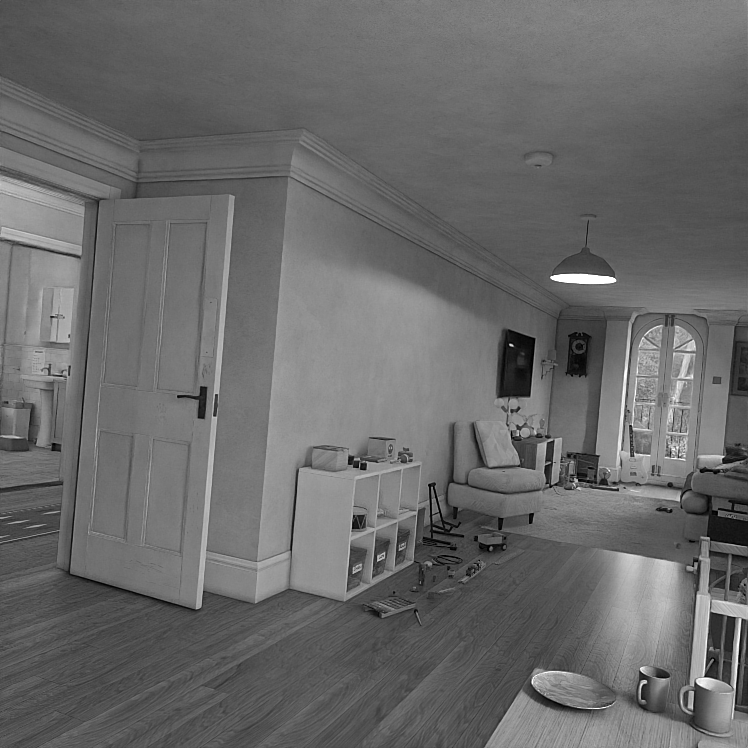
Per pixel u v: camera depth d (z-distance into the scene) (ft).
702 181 12.042
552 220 15.722
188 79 9.450
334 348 13.747
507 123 10.062
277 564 12.389
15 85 10.196
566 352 32.647
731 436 29.742
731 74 8.032
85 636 9.960
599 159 11.311
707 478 19.399
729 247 17.060
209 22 7.803
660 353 31.819
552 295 28.594
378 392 15.745
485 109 9.611
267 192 11.999
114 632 10.177
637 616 12.889
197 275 11.441
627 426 32.332
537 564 15.959
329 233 13.212
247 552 12.005
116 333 12.218
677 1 6.642
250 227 12.130
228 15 7.607
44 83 10.073
